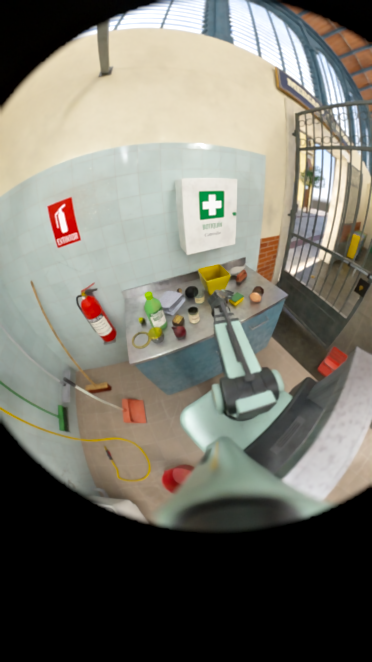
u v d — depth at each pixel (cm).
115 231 83.3
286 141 124.3
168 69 43.3
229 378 30.8
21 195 30.5
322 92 110.7
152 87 49.8
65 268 70.4
